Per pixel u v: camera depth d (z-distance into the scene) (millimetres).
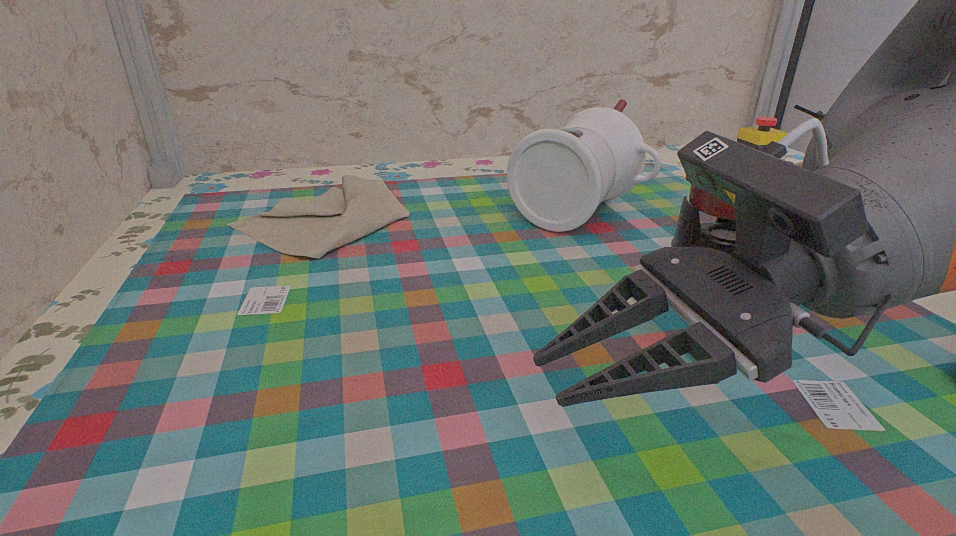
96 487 395
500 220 849
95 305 617
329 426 449
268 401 475
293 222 831
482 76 1091
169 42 940
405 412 464
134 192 888
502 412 465
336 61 1015
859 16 2646
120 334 565
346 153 1095
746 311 333
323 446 430
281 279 672
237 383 497
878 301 342
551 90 1139
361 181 981
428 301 628
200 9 929
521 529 366
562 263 718
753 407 474
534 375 510
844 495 394
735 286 353
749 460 421
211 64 969
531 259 728
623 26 1115
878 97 400
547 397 483
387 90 1059
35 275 596
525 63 1100
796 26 1166
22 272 574
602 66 1142
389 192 957
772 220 313
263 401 475
